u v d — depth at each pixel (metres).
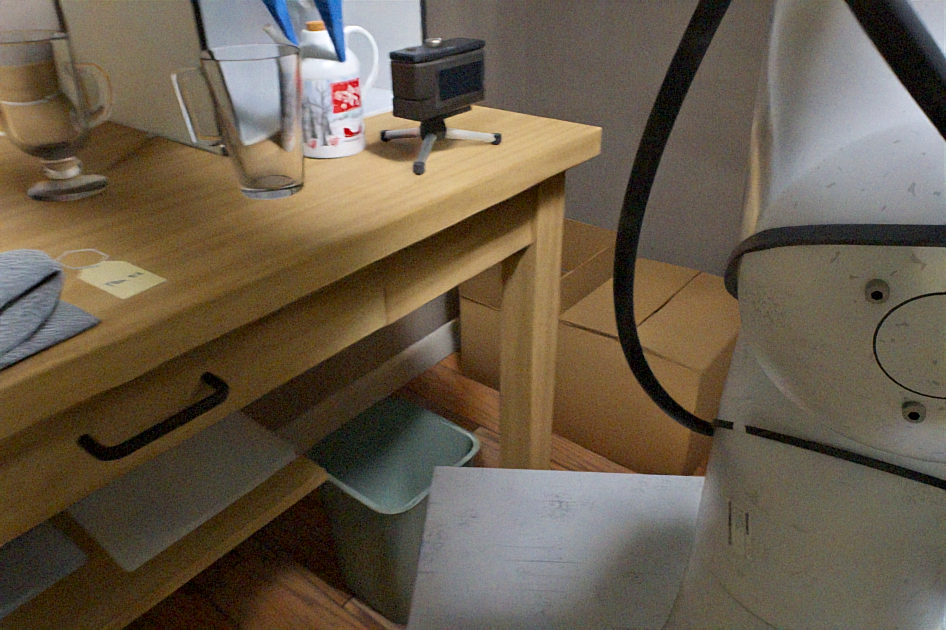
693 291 1.456
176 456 0.972
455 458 1.132
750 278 0.186
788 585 0.296
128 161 0.765
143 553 0.836
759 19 1.332
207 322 0.494
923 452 0.179
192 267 0.531
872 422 0.177
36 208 0.644
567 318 1.381
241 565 1.228
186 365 0.537
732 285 0.226
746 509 0.301
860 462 0.269
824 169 0.167
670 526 0.544
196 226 0.601
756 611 0.314
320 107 0.734
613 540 0.533
